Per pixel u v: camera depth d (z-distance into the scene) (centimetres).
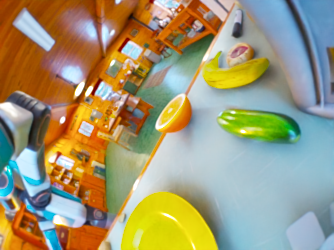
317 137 6.6
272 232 6.3
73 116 657.4
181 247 11.9
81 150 587.5
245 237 7.9
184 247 11.6
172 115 21.3
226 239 9.1
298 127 7.3
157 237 15.6
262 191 9.3
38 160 21.9
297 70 5.1
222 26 31.2
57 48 201.1
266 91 13.4
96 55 526.2
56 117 422.5
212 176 15.0
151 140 265.6
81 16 202.0
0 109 8.2
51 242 35.5
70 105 495.2
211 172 15.5
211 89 23.4
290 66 5.3
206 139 19.0
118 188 296.6
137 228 18.9
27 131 13.8
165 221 16.4
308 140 7.3
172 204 15.3
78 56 341.9
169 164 23.5
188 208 12.9
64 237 140.0
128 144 385.3
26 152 18.4
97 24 311.7
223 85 18.0
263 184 9.5
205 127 20.3
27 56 121.6
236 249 7.7
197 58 268.4
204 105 23.0
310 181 5.8
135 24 680.8
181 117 20.7
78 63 377.9
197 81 29.0
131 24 672.3
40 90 221.2
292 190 6.9
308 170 6.4
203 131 20.3
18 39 80.7
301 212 5.2
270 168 9.7
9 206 23.7
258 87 14.7
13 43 75.2
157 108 323.3
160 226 16.6
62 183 294.9
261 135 10.0
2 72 79.6
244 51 17.6
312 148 6.7
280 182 8.2
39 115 16.3
